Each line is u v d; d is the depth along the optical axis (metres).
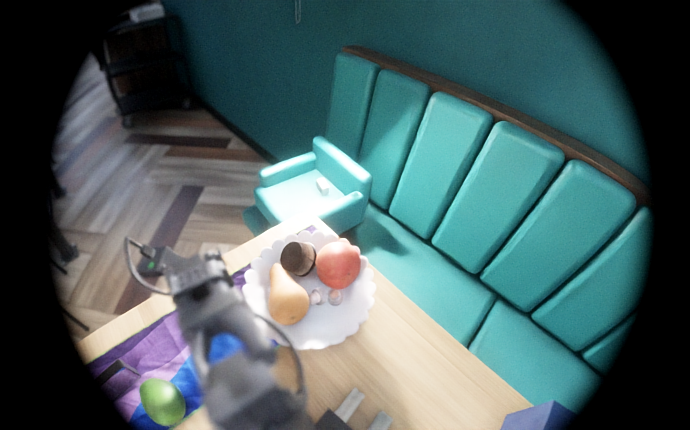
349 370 0.418
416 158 0.859
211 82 2.081
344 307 0.478
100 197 1.548
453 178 0.798
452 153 0.769
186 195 1.655
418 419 0.376
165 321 0.426
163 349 0.396
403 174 0.924
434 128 0.776
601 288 0.608
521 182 0.666
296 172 1.006
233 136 2.181
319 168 1.043
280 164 0.957
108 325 0.404
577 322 0.684
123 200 1.557
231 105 2.002
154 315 0.433
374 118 0.909
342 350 0.439
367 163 1.015
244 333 0.209
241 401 0.158
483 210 0.771
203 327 0.216
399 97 0.813
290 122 1.540
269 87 1.525
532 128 0.631
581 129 0.616
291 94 1.409
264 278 0.484
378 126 0.912
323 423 0.340
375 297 0.514
